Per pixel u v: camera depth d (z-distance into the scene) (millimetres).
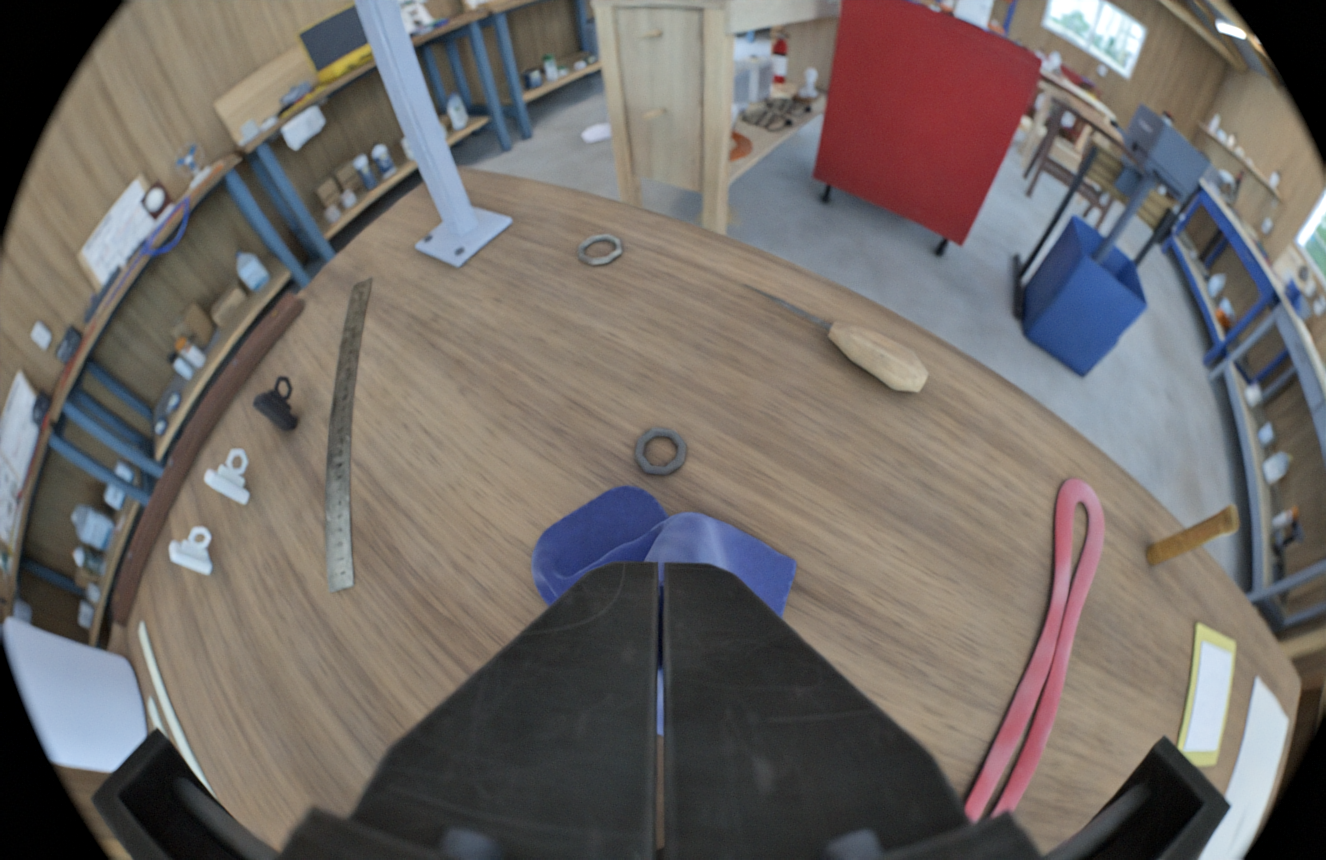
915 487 228
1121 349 1285
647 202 1636
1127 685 148
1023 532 210
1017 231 1633
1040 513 214
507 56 1549
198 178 732
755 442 244
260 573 207
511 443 249
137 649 151
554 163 1864
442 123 1726
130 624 161
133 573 179
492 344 284
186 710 142
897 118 1091
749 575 202
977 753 154
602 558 201
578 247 327
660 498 231
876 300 1357
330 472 242
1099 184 862
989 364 1233
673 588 82
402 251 350
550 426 253
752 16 739
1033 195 1868
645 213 346
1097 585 186
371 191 1536
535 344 282
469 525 226
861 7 807
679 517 174
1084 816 111
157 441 950
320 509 231
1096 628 173
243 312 1236
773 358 270
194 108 603
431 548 220
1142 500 208
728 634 67
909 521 219
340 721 168
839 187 1477
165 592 188
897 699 176
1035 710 159
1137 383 1197
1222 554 773
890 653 188
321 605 201
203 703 150
